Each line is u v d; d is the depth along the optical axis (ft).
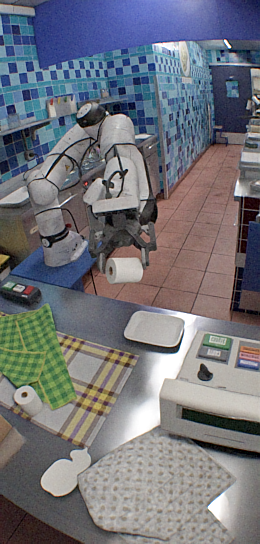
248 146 7.249
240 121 20.203
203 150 18.958
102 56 9.598
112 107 11.019
